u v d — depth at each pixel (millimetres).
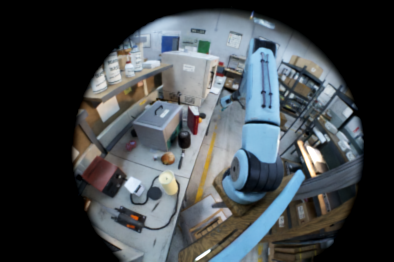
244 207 323
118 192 524
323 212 719
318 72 1288
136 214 447
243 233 197
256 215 251
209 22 2612
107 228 383
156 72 695
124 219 385
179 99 1132
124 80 496
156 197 555
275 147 247
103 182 428
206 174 1740
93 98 345
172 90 1128
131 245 382
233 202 327
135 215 444
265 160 245
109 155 643
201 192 1539
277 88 269
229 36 2959
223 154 2086
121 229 412
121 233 400
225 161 1992
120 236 388
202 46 1806
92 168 443
